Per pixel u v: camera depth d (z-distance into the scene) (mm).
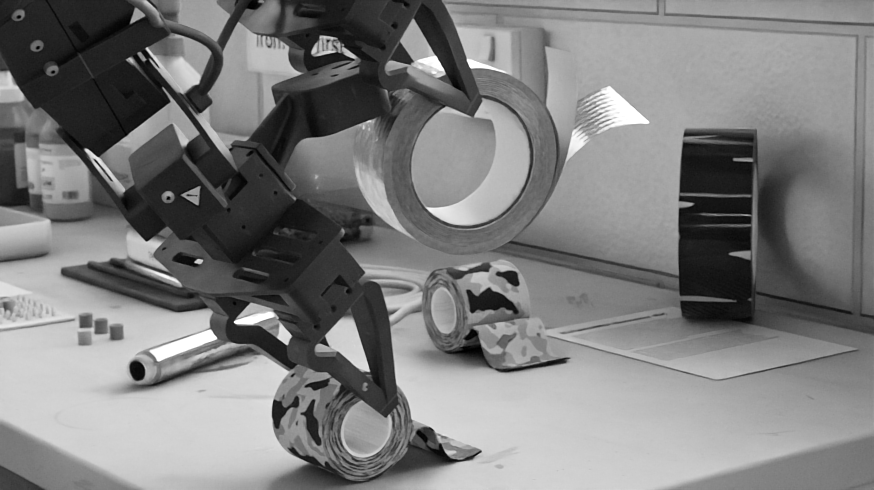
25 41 848
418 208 1002
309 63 1010
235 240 951
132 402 1168
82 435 1097
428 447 1036
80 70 871
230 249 951
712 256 1293
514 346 1251
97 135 908
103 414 1142
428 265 1583
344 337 1329
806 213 1375
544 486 984
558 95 1050
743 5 1400
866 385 1171
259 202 956
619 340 1299
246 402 1162
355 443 1014
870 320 1339
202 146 922
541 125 1020
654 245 1511
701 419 1103
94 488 1039
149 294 1459
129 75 896
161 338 1338
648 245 1516
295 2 948
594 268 1573
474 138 1683
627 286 1481
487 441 1068
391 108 996
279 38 1015
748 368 1215
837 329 1321
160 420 1126
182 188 912
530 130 1017
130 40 871
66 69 867
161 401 1169
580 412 1123
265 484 998
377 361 974
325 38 1853
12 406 1165
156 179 907
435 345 1299
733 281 1300
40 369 1256
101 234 1765
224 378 1222
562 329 1336
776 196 1397
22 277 1569
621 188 1534
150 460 1045
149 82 905
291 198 966
